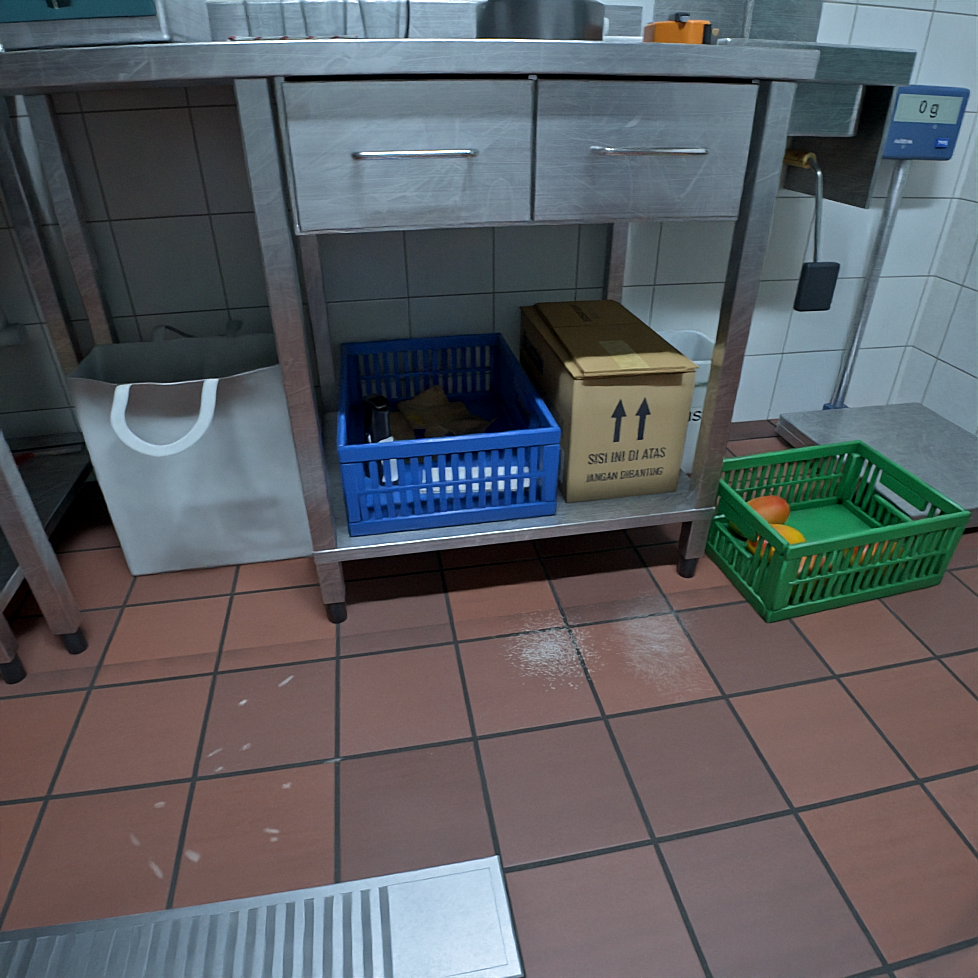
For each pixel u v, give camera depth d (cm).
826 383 183.5
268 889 76.9
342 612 115.6
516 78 84.1
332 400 150.8
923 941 70.8
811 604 116.2
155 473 117.1
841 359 180.2
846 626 114.9
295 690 103.3
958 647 110.0
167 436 114.6
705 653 109.9
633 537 138.2
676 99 81.6
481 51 72.9
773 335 172.2
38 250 123.0
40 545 98.4
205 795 87.5
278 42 68.9
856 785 88.2
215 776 90.0
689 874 78.4
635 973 69.2
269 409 114.4
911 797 86.4
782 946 71.1
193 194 130.2
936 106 138.3
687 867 79.2
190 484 118.7
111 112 120.0
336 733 96.4
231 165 128.8
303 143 76.7
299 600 121.5
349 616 117.9
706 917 74.1
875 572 120.7
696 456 114.8
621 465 116.6
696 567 129.5
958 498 135.9
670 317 164.1
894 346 181.2
